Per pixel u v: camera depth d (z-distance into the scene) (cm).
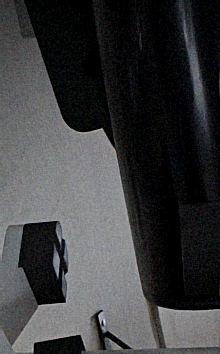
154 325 95.6
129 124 29.8
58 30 39.5
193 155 28.2
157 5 26.5
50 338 58.0
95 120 40.6
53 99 64.7
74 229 66.9
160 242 31.0
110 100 30.9
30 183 57.2
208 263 12.7
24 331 52.9
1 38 54.4
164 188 29.5
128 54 28.2
